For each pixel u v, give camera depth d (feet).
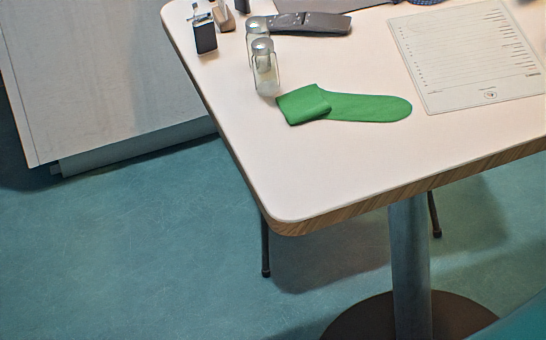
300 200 4.761
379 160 4.920
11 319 8.098
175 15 6.320
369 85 5.436
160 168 9.413
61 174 9.540
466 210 8.413
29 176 9.581
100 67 8.872
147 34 8.855
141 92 9.111
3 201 9.328
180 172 9.325
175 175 9.300
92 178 9.428
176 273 8.269
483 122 5.050
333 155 4.998
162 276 8.263
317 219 4.688
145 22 8.794
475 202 8.476
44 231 8.911
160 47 8.952
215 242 8.505
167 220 8.811
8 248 8.793
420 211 6.303
